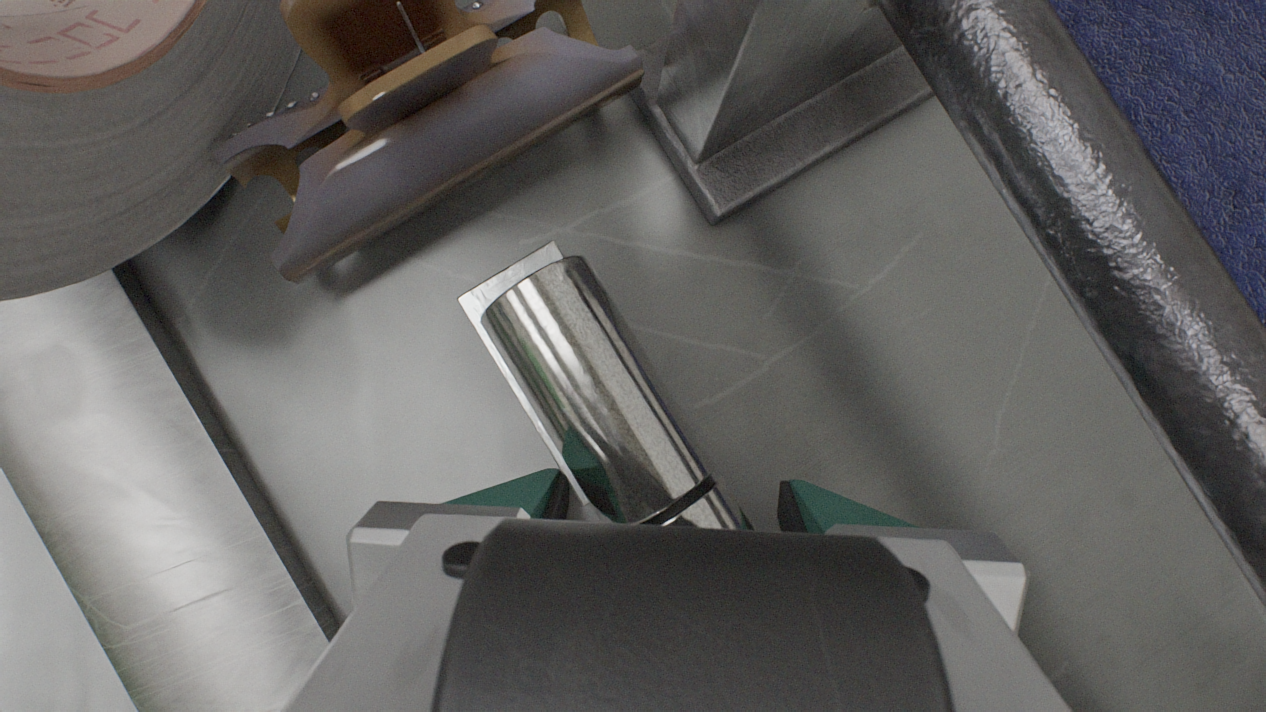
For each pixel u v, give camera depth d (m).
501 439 0.159
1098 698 0.159
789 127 0.160
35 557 0.153
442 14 0.130
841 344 0.164
